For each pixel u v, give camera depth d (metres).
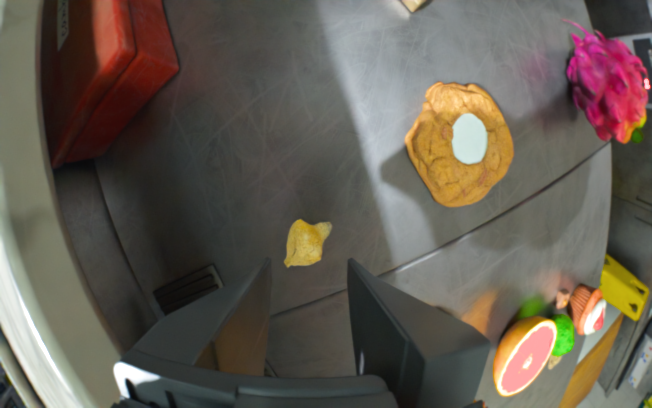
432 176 0.183
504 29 0.160
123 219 0.212
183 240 0.217
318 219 0.210
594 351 0.479
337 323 0.238
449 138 0.171
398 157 0.197
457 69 0.176
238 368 0.061
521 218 0.209
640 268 0.422
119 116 0.159
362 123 0.190
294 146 0.195
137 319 0.215
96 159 0.194
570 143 0.185
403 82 0.181
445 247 0.218
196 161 0.198
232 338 0.059
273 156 0.197
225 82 0.181
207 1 0.160
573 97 0.158
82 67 0.094
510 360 0.200
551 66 0.164
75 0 0.075
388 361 0.060
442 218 0.210
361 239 0.215
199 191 0.204
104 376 0.060
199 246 0.218
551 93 0.172
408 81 0.181
